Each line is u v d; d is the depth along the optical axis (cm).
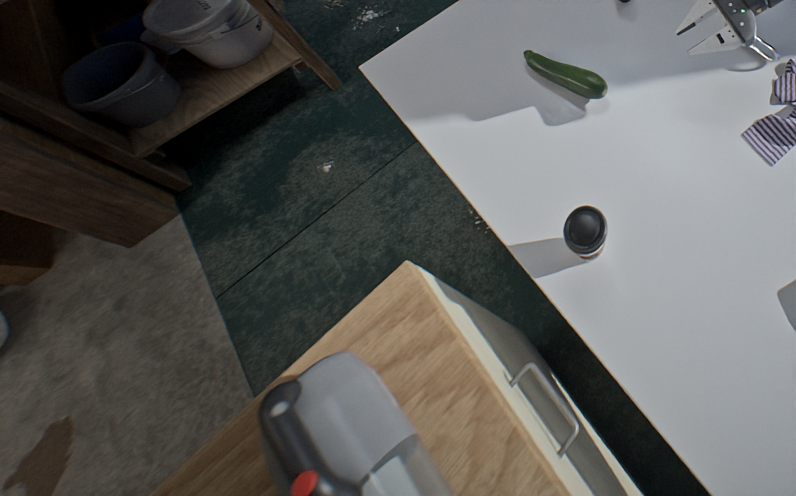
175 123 146.1
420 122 87.3
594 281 69.9
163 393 121.1
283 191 155.4
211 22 144.4
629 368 63.0
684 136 85.2
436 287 66.8
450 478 49.2
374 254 142.6
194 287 137.0
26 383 122.5
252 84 155.5
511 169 81.3
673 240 73.6
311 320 131.5
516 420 52.8
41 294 136.0
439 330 57.7
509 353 80.8
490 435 51.4
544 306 133.5
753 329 65.9
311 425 44.1
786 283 69.6
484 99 90.5
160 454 113.5
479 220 149.1
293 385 45.3
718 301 68.1
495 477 49.2
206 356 126.2
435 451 50.6
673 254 72.3
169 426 116.9
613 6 106.2
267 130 170.0
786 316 66.9
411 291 60.5
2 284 137.7
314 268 140.2
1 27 138.6
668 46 98.7
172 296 135.5
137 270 140.0
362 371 49.5
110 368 124.5
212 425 116.9
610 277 70.2
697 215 76.1
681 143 84.3
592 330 65.9
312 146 165.8
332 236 146.1
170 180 150.5
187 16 144.9
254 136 168.4
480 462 50.0
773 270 70.7
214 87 154.8
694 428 59.0
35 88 132.3
